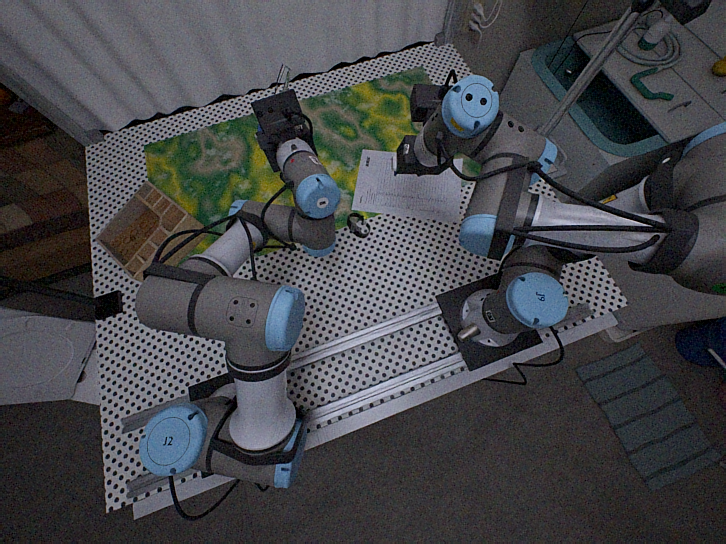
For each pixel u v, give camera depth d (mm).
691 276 262
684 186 293
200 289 296
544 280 441
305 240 471
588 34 1213
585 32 1223
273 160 475
